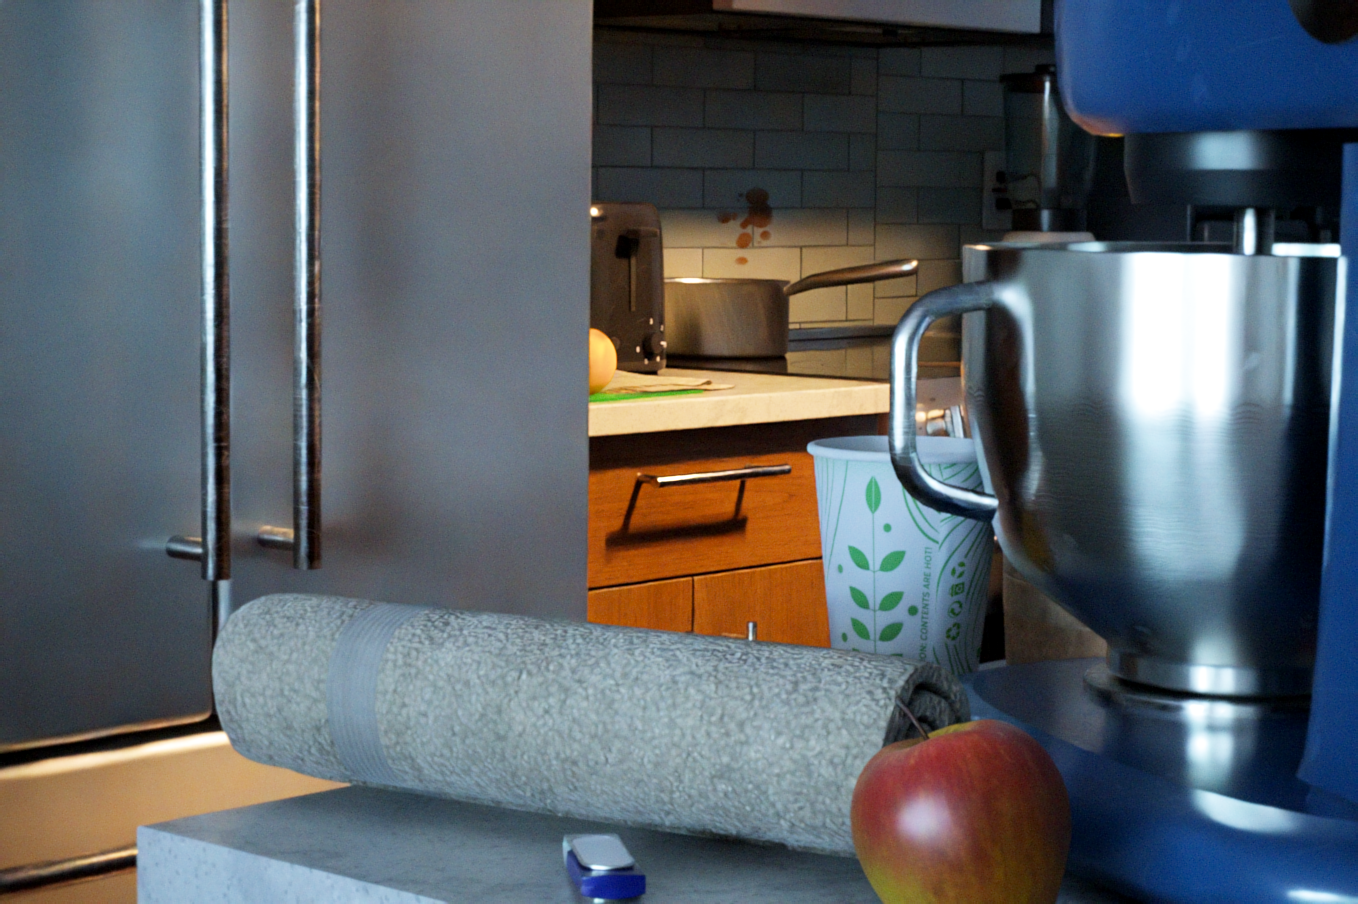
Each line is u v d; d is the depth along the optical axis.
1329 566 0.867
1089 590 0.975
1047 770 0.810
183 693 2.247
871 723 0.874
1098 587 0.970
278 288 2.289
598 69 3.677
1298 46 0.865
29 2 2.099
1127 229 4.268
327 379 2.333
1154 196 0.995
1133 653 1.006
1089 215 4.313
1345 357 0.858
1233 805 0.841
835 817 0.884
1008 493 0.993
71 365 2.148
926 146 4.188
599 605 2.846
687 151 3.811
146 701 2.221
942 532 1.123
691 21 3.498
